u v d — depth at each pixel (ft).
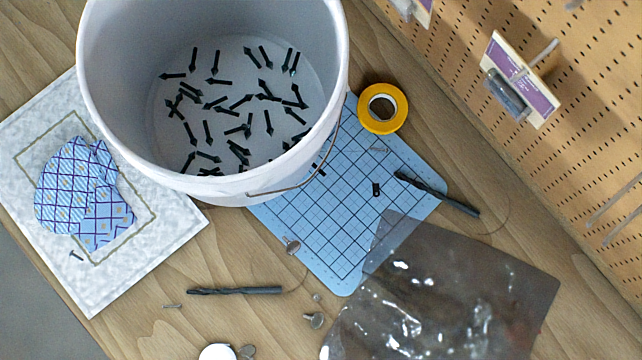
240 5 5.056
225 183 4.147
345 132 5.294
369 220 5.236
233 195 4.295
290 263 5.221
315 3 4.474
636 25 2.810
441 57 4.620
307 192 5.256
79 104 5.313
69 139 5.290
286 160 4.055
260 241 5.236
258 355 5.162
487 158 5.286
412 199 5.249
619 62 3.076
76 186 5.198
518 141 4.539
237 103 5.267
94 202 5.206
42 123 5.301
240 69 5.315
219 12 5.137
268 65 5.285
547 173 4.510
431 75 5.302
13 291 8.153
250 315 5.188
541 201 5.234
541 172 4.576
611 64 3.136
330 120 4.188
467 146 5.295
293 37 5.208
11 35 5.381
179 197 5.249
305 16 4.768
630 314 5.180
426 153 5.291
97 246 5.204
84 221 5.193
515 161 5.120
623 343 5.162
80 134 5.293
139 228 5.229
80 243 5.220
